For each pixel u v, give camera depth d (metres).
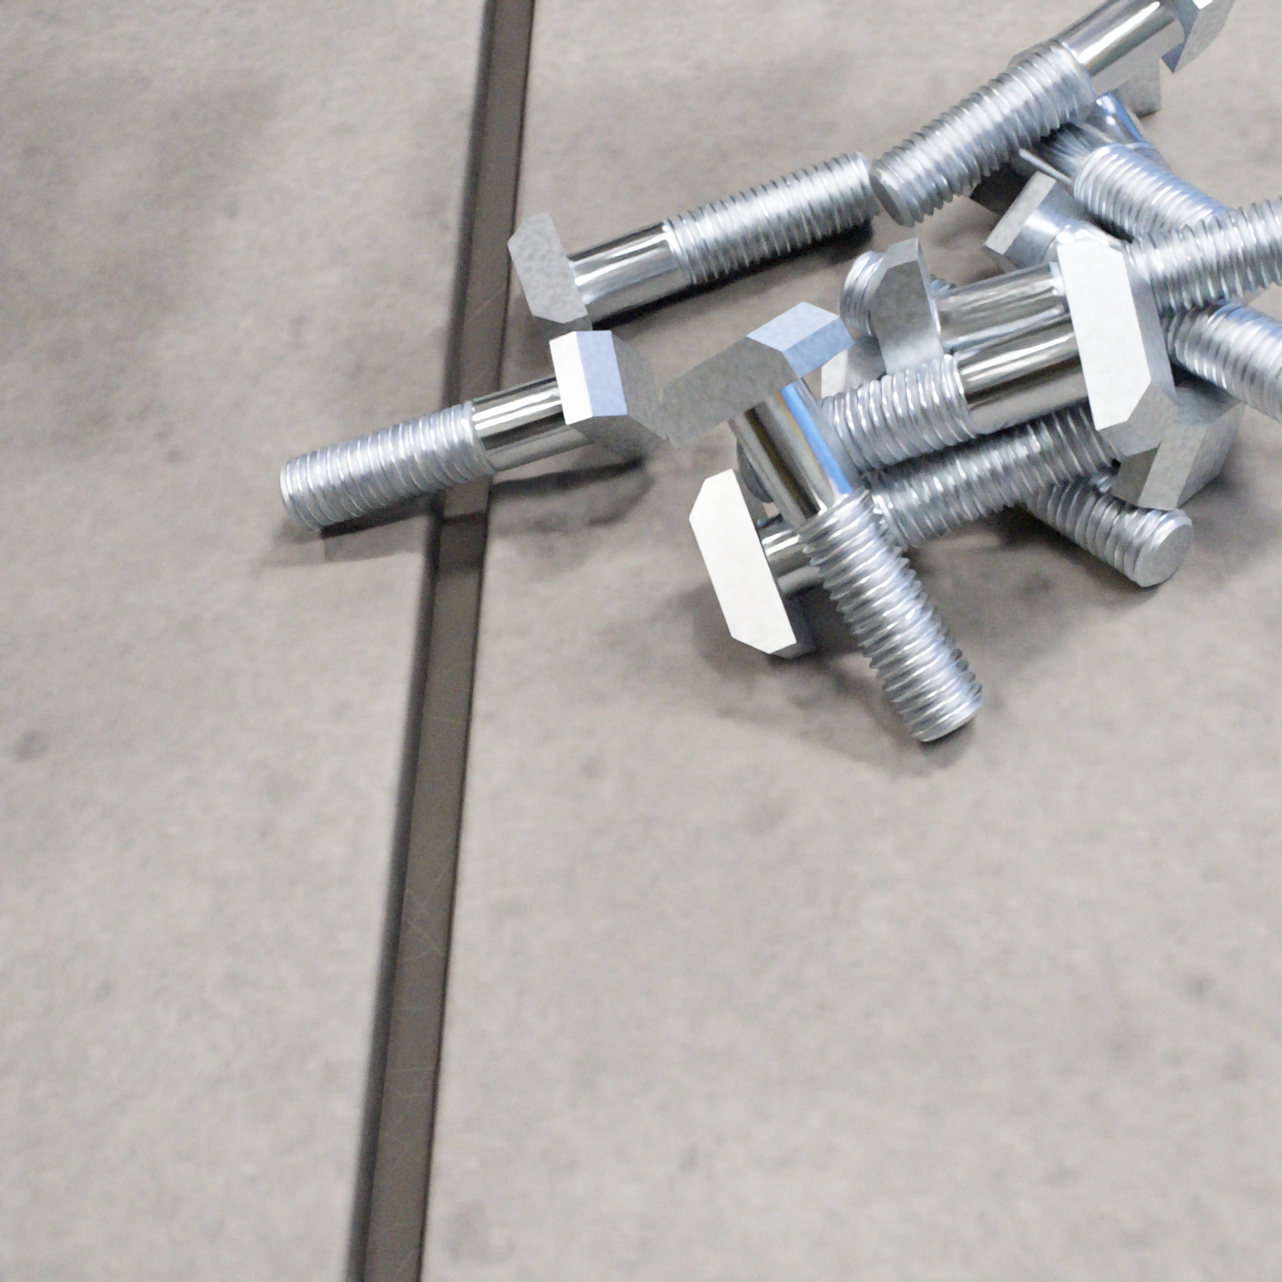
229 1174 0.294
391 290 0.386
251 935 0.315
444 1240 0.282
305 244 0.398
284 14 0.439
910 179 0.336
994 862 0.296
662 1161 0.282
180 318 0.394
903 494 0.307
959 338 0.310
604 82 0.405
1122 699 0.306
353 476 0.344
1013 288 0.308
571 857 0.311
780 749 0.314
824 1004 0.289
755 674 0.322
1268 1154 0.265
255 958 0.313
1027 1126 0.274
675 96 0.399
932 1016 0.285
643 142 0.394
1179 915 0.286
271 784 0.330
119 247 0.409
